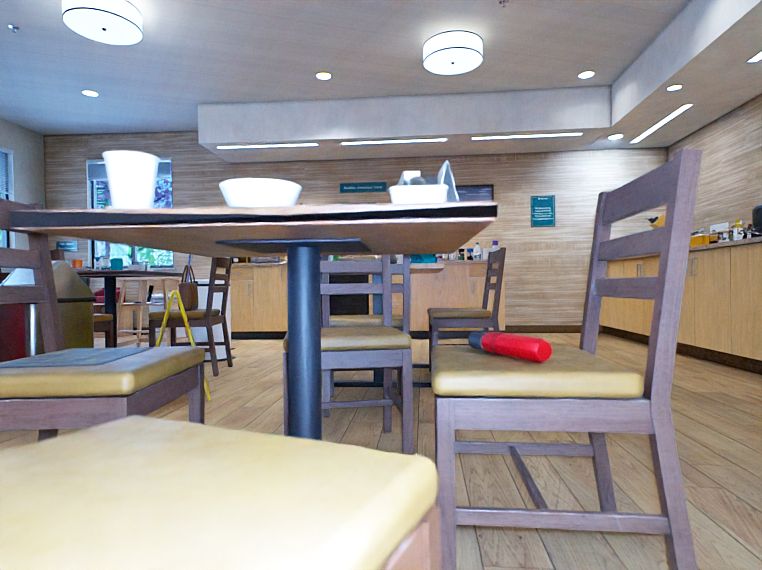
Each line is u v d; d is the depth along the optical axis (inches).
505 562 43.43
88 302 104.01
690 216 34.45
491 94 211.68
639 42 171.99
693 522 50.66
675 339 34.58
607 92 207.58
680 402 100.77
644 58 176.91
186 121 245.92
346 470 17.00
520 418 35.77
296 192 35.77
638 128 210.05
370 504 14.46
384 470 16.95
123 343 166.57
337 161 253.40
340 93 211.85
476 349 48.39
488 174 246.82
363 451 18.92
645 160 240.35
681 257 34.52
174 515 13.89
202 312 135.41
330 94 212.84
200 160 259.68
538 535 48.01
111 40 150.35
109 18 138.34
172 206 264.01
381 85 203.96
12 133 247.60
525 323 245.63
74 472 17.32
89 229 31.36
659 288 35.35
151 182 34.62
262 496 15.01
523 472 43.68
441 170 39.34
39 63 183.50
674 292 34.57
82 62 182.48
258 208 29.89
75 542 12.57
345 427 84.85
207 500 14.80
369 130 216.30
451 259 220.85
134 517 13.83
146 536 12.76
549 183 244.28
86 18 138.43
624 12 152.98
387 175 251.21
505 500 55.68
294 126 219.19
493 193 245.79
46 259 53.67
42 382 37.79
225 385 122.83
